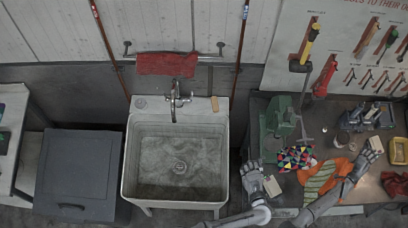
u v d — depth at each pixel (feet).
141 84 6.312
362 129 6.196
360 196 5.691
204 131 7.067
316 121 6.284
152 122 6.783
